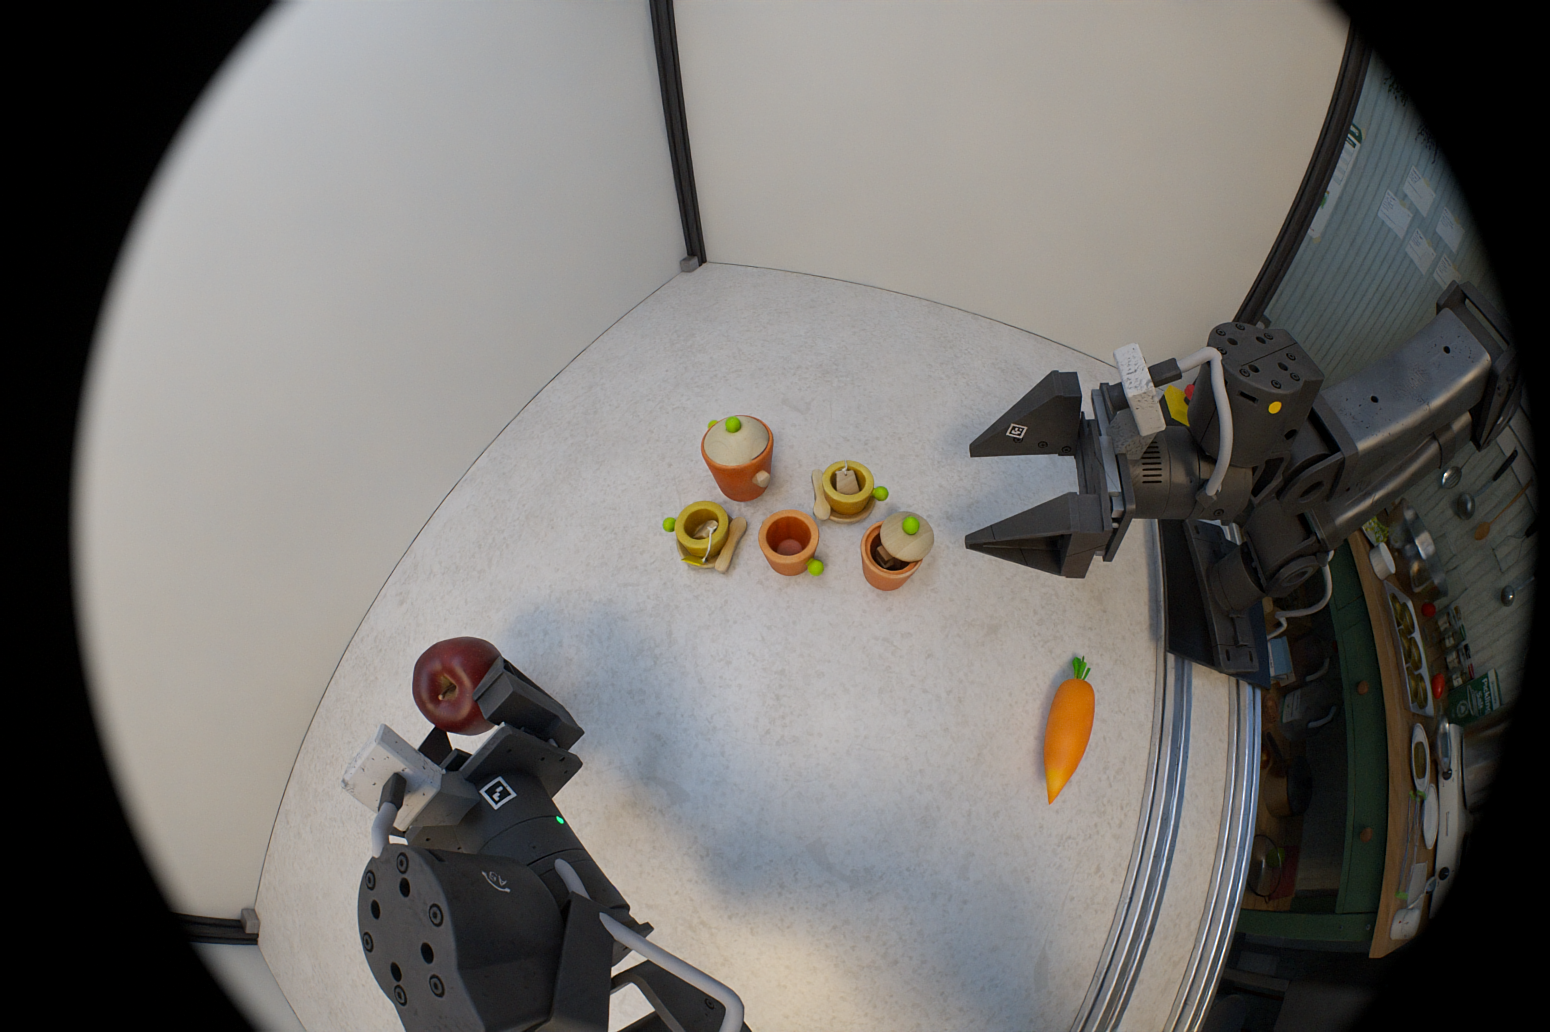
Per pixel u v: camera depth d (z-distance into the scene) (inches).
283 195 4.43
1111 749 11.56
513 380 20.39
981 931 8.77
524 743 6.69
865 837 10.81
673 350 24.02
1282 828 22.61
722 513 15.61
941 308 26.70
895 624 14.65
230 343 4.86
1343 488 5.22
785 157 22.20
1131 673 13.00
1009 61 12.39
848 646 14.26
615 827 10.78
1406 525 12.95
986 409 20.80
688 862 10.33
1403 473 4.05
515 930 3.08
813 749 12.39
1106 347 23.24
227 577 6.43
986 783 11.48
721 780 11.83
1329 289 20.19
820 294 27.53
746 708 13.13
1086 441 9.42
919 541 13.88
